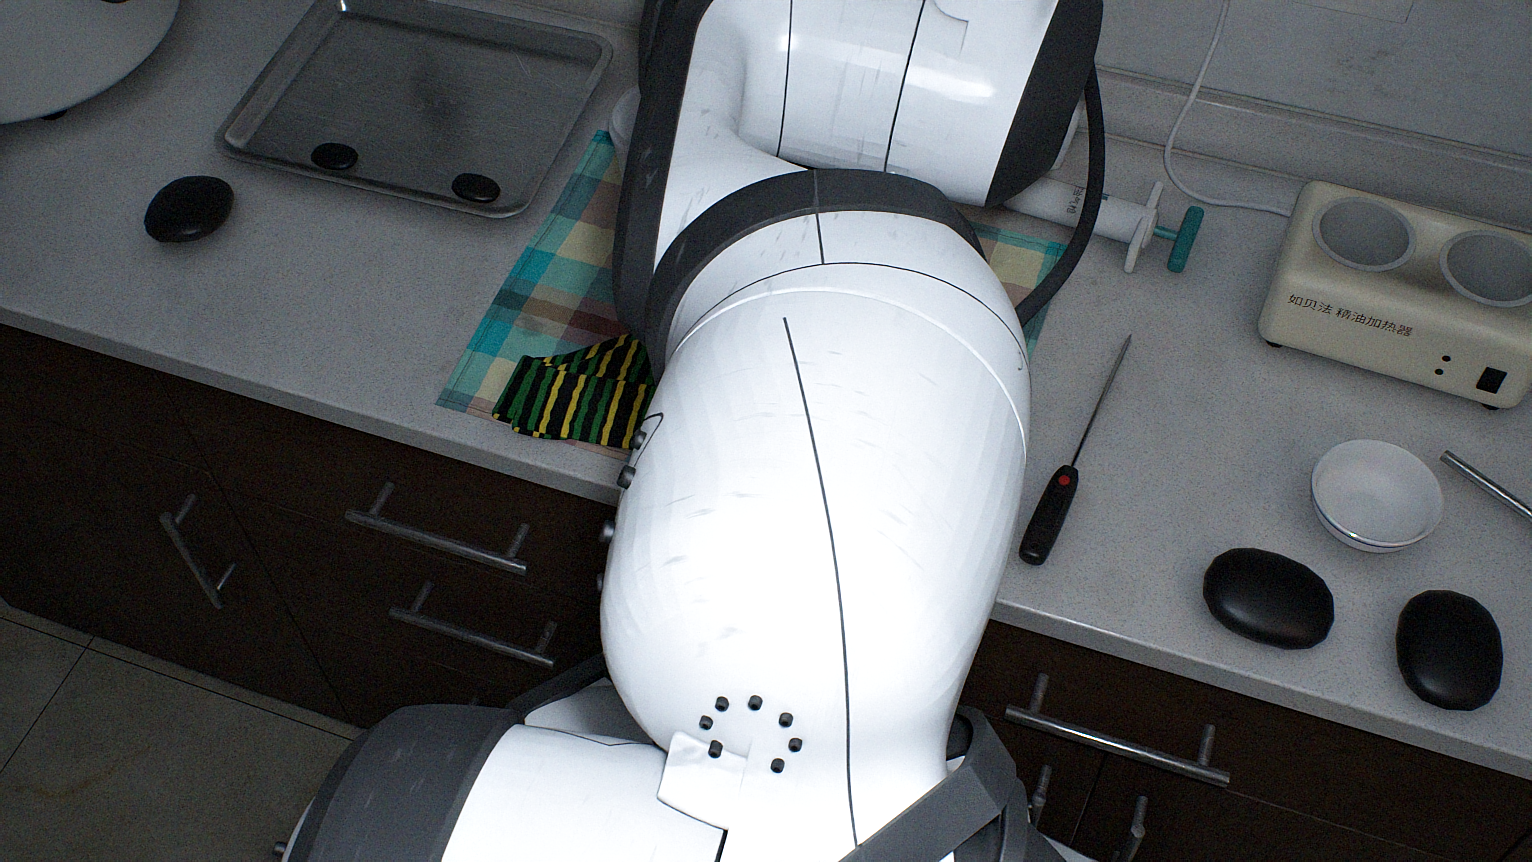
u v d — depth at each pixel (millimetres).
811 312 406
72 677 2004
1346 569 1084
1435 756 1074
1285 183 1308
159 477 1475
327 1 1447
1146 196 1303
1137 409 1171
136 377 1321
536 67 1410
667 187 492
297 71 1413
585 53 1413
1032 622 1082
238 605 1677
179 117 1387
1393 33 1192
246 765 1926
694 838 367
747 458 367
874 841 357
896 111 622
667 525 364
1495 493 1104
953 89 604
